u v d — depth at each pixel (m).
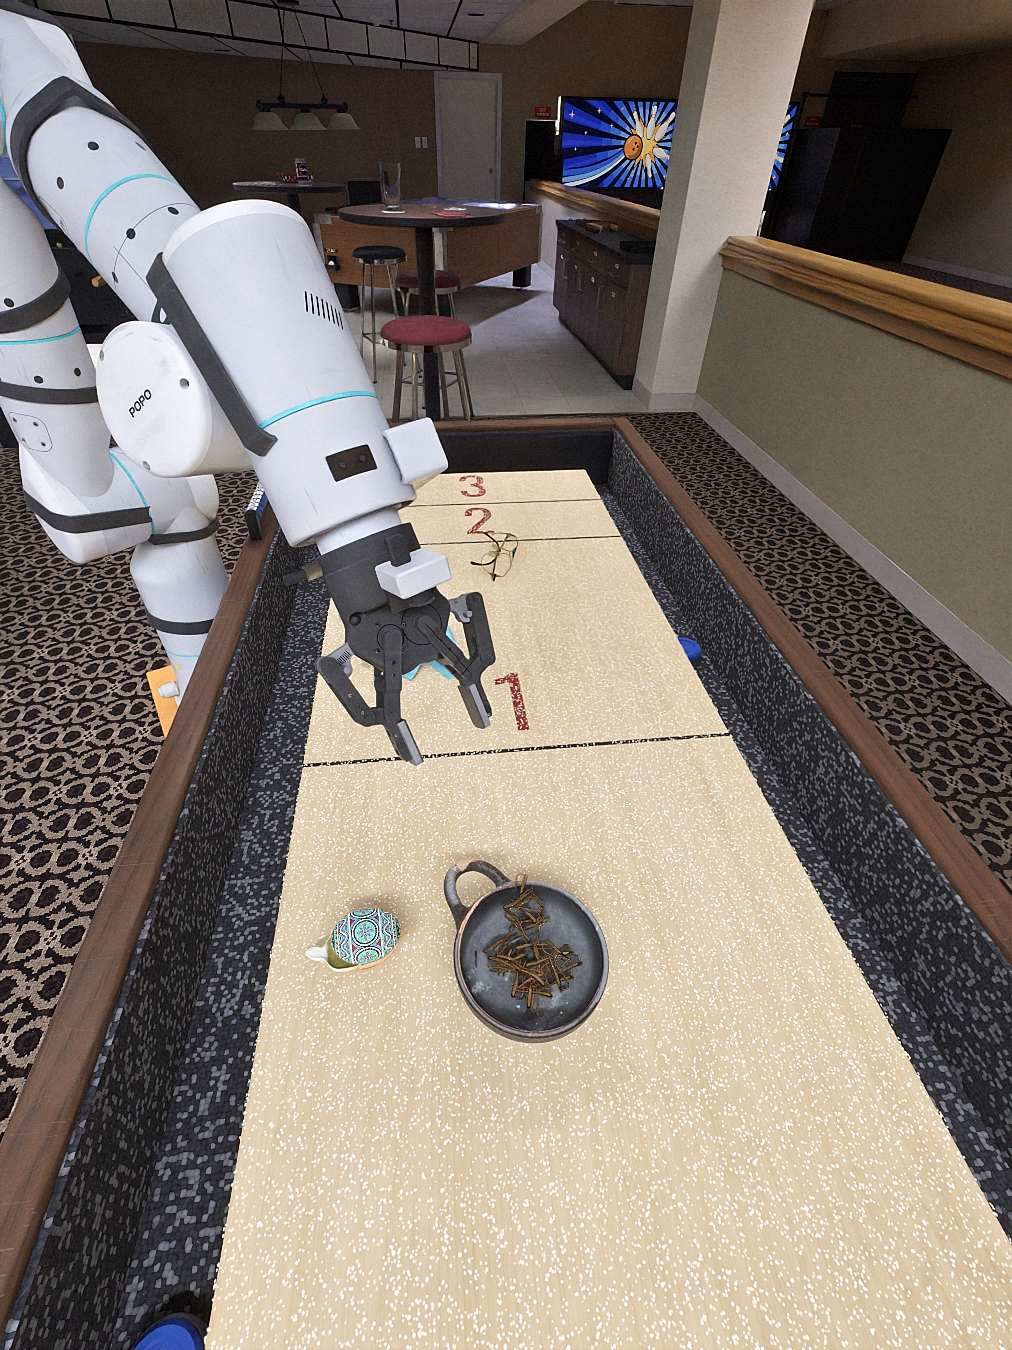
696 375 3.789
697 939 0.540
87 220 0.490
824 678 0.733
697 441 3.485
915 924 0.577
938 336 2.021
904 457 2.211
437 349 2.227
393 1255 0.384
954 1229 0.398
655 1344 0.358
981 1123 0.516
